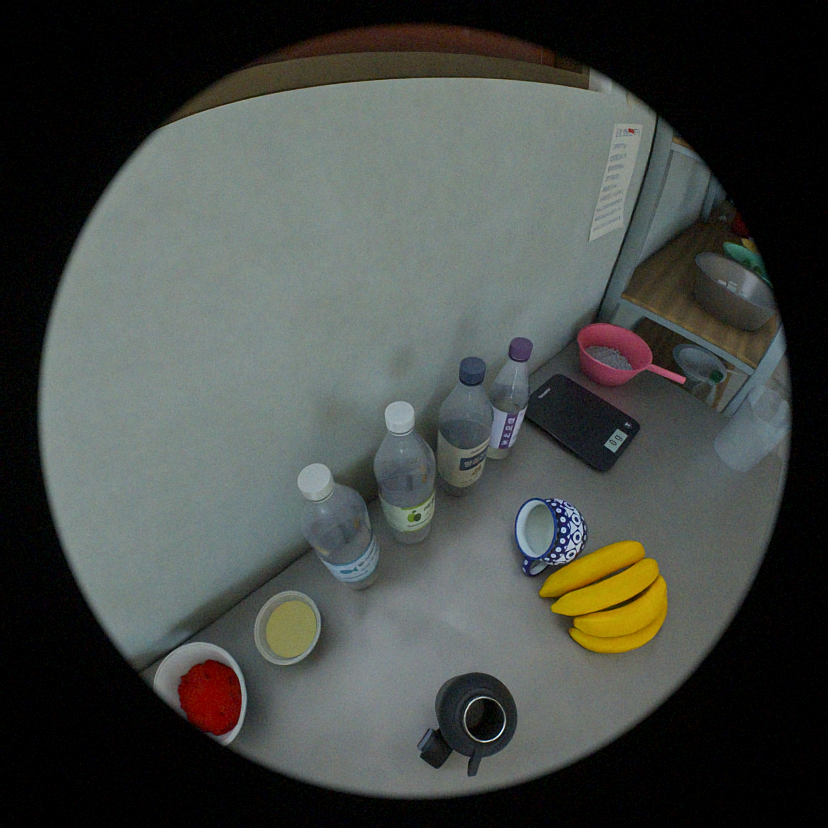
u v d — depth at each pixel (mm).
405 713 389
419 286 385
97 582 287
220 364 274
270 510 426
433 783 330
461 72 297
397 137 263
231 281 243
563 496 586
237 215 220
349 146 242
